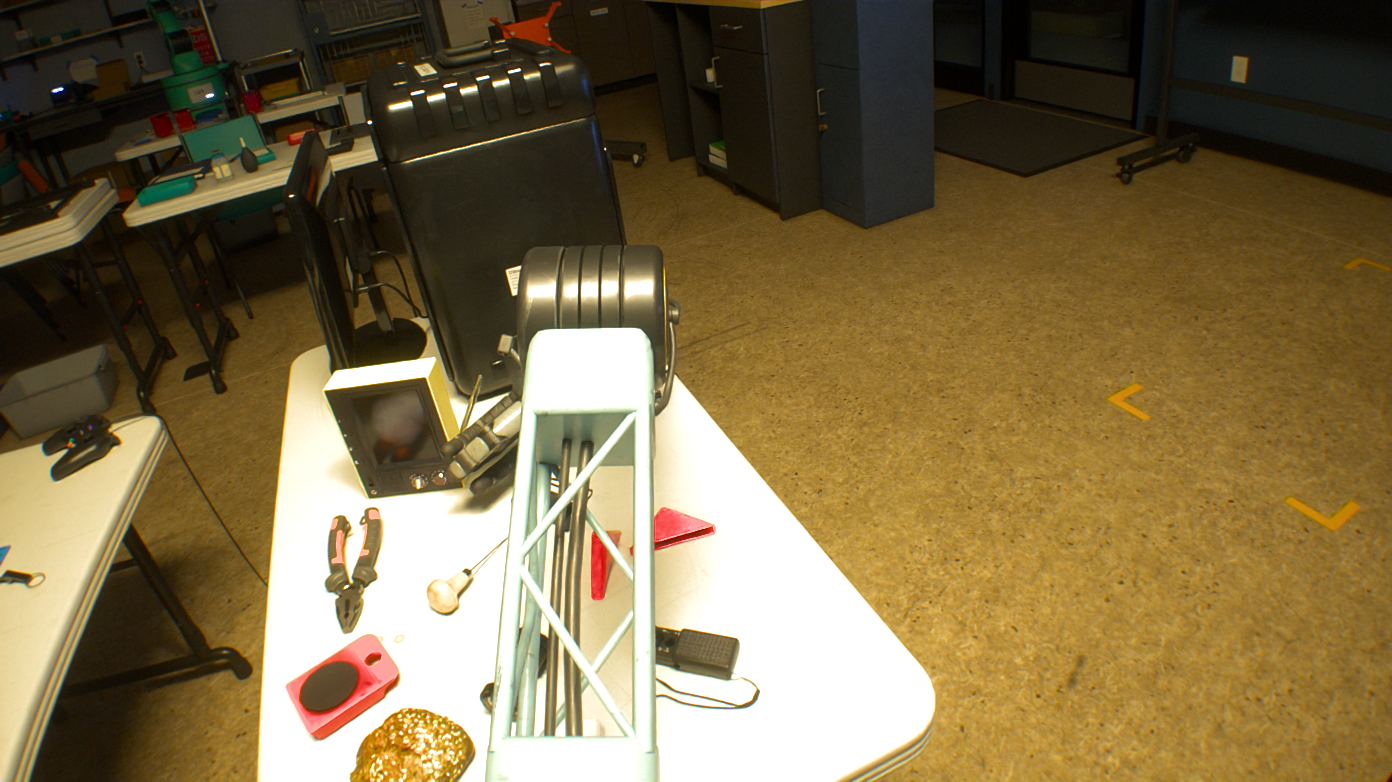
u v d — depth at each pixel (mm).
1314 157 2933
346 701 727
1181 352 2050
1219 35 3179
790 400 2154
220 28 5706
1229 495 1557
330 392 969
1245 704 1137
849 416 2047
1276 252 2448
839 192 3243
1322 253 2388
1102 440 1796
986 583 1486
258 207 3272
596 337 525
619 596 833
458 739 670
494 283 1152
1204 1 3193
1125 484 1652
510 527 448
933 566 1550
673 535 884
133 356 2613
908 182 3144
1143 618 1338
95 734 1413
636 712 382
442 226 1091
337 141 2789
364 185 3289
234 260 4079
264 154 2693
